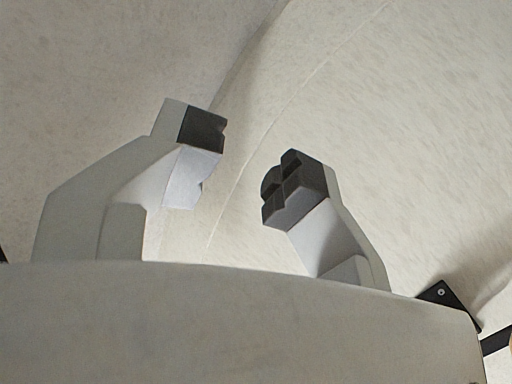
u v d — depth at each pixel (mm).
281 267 273
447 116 138
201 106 119
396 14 68
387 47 94
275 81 114
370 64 108
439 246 230
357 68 111
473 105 125
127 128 74
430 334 61
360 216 219
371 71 113
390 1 58
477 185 179
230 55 84
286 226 59
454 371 71
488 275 243
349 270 55
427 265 248
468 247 225
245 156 171
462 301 272
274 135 160
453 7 57
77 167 60
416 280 263
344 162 181
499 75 98
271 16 64
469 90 115
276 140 164
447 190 188
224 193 200
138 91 56
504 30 64
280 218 55
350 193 203
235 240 249
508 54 81
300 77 114
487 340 200
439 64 102
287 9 59
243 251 260
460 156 163
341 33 82
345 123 152
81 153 55
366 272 56
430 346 59
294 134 161
